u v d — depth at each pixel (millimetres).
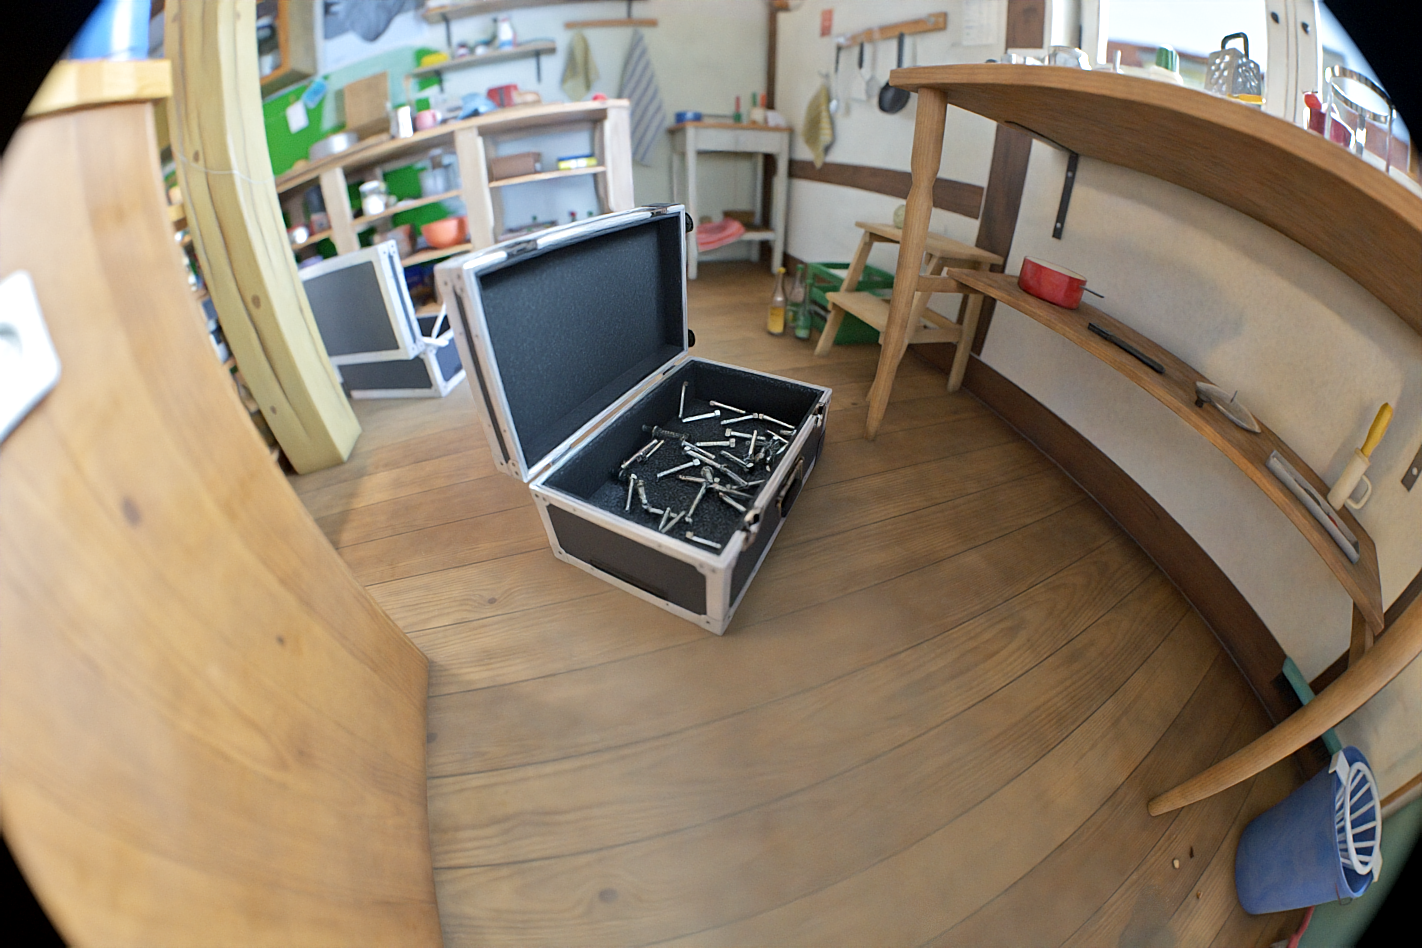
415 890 336
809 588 774
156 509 170
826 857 445
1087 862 361
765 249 2532
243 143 447
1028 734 538
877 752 550
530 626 708
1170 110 196
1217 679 515
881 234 1133
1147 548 795
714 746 568
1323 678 276
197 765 145
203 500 229
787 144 1855
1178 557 704
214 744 172
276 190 1021
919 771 522
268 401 843
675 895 412
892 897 393
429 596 741
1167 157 348
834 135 1556
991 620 705
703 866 442
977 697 598
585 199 2101
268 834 183
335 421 1025
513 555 824
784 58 1623
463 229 1606
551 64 1519
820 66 1422
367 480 998
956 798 484
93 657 83
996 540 851
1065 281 688
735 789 521
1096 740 504
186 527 204
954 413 1237
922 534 868
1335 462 281
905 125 1174
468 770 514
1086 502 940
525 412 711
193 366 216
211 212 476
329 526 867
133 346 139
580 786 517
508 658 660
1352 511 244
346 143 1083
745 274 2335
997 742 538
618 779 528
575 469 766
